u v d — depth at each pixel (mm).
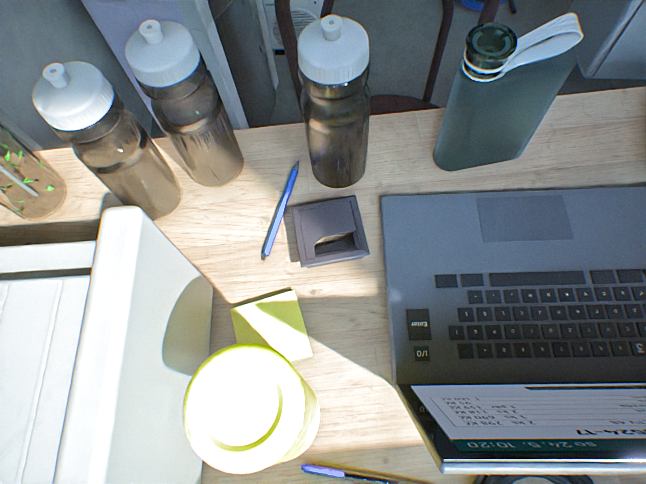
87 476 258
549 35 400
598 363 439
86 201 582
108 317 297
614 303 462
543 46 426
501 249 495
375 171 569
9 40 943
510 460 222
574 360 442
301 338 477
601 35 1420
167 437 354
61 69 375
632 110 578
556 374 438
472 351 451
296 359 468
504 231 503
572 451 233
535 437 255
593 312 458
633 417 292
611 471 216
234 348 272
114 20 1115
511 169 555
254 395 261
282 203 549
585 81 1533
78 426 270
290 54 854
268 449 246
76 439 267
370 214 544
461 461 224
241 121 1377
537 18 1670
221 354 270
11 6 959
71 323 331
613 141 561
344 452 438
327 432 447
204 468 441
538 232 500
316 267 521
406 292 483
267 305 494
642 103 582
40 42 1049
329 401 459
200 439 251
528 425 280
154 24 389
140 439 309
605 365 438
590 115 580
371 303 498
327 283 511
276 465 438
